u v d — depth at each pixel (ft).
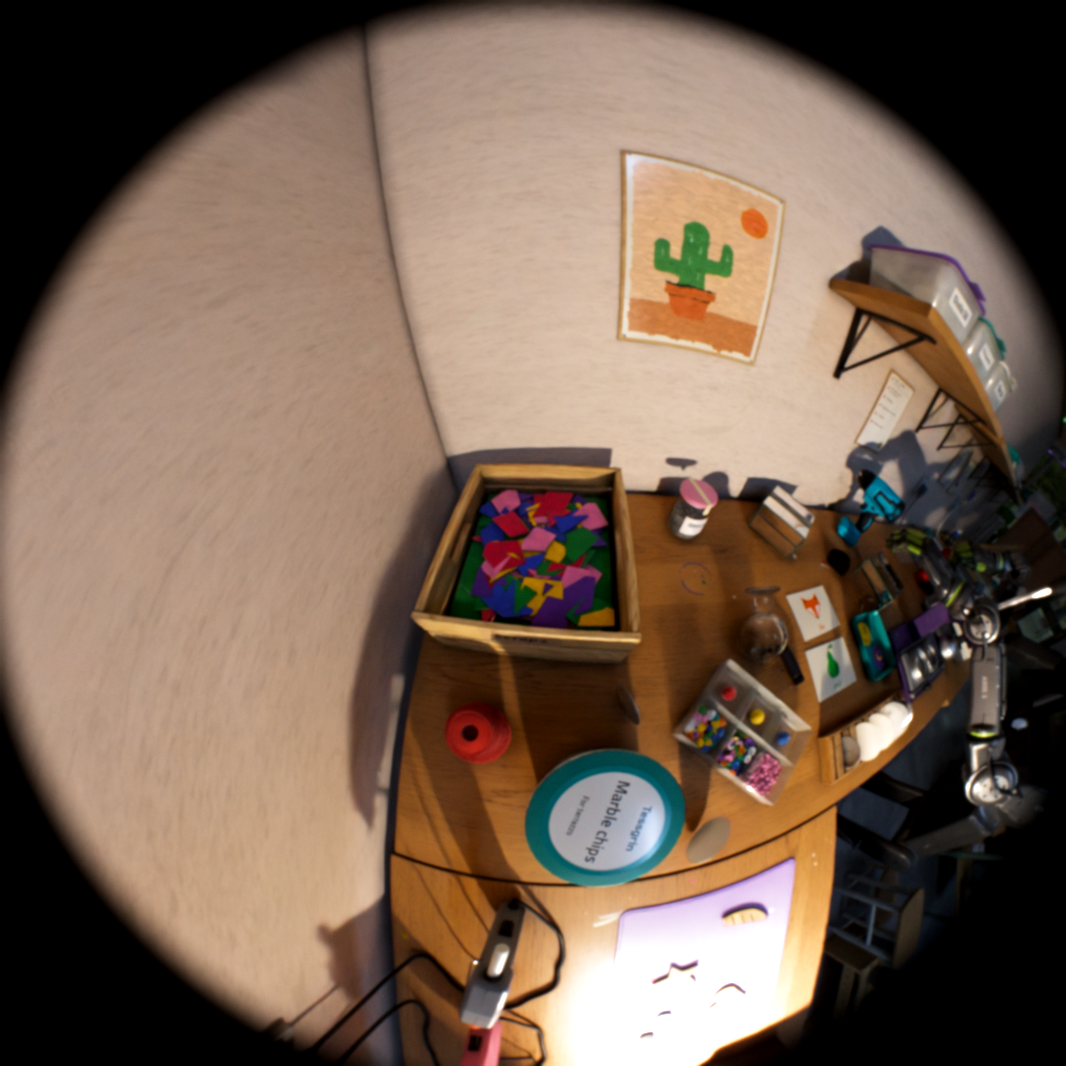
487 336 1.058
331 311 0.492
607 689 1.064
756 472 1.587
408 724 0.970
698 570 1.408
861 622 0.994
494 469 1.507
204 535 0.279
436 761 0.873
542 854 0.426
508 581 1.188
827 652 0.966
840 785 0.475
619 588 1.140
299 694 0.514
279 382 0.415
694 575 1.390
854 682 0.802
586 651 0.997
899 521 1.604
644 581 1.389
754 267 0.547
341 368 0.642
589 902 0.439
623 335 1.010
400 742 0.985
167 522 0.182
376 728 0.842
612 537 1.440
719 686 1.004
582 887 0.496
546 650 1.036
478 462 1.720
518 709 1.029
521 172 0.360
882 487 0.987
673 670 1.085
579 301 0.903
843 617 1.072
